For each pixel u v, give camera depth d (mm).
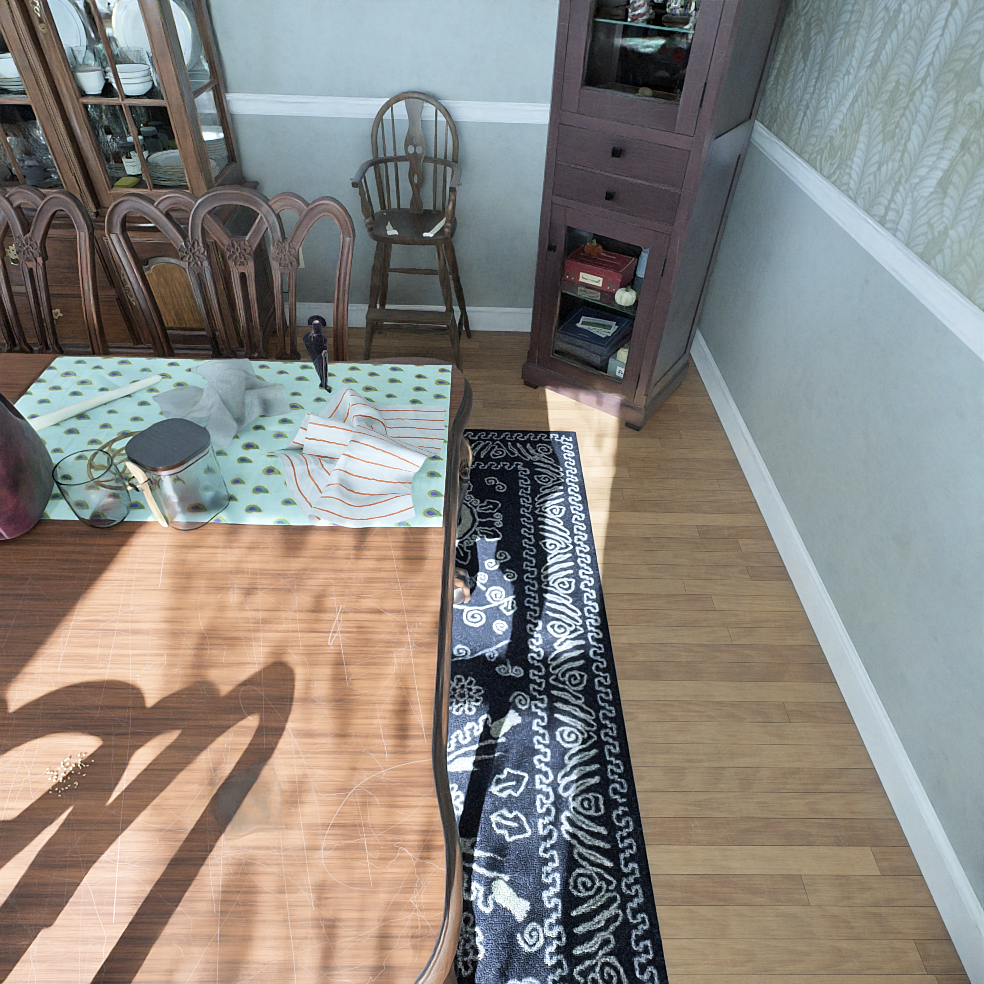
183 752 721
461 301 2751
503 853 1361
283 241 1423
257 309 1492
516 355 2828
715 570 1959
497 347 2873
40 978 570
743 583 1925
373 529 978
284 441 1124
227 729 742
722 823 1424
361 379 1272
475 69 2283
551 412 2527
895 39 1523
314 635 838
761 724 1598
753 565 1978
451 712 1590
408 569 923
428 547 955
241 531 967
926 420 1395
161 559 923
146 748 723
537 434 2414
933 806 1352
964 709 1273
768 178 2175
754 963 1238
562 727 1571
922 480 1404
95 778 697
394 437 1139
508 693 1633
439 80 2305
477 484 2201
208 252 1439
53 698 763
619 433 2442
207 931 599
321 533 969
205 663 803
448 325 2466
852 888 1338
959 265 1308
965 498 1280
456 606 1825
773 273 2125
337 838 661
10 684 774
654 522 2101
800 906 1311
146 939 593
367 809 682
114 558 922
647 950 1244
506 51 2246
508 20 2185
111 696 767
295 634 838
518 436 2402
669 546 2025
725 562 1984
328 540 959
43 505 969
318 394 1230
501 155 2477
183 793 689
